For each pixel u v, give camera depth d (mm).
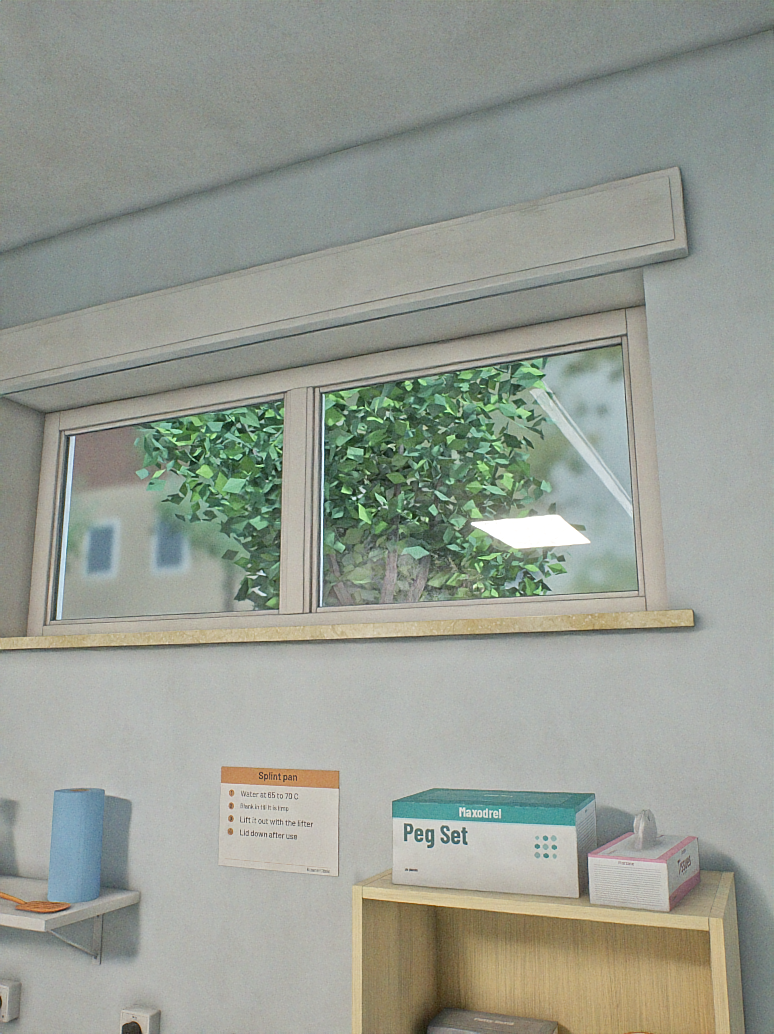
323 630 1832
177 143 2077
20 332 2398
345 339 2077
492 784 1654
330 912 1739
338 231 2066
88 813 1871
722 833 1472
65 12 1667
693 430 1627
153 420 2438
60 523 2517
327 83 1875
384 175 2042
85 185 2245
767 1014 1390
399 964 1456
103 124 2004
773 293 1613
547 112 1892
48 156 2121
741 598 1534
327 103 1939
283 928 1775
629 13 1677
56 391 2418
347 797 1773
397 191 2017
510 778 1642
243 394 2302
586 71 1838
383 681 1790
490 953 1568
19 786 2143
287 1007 1737
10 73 1831
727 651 1526
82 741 2087
